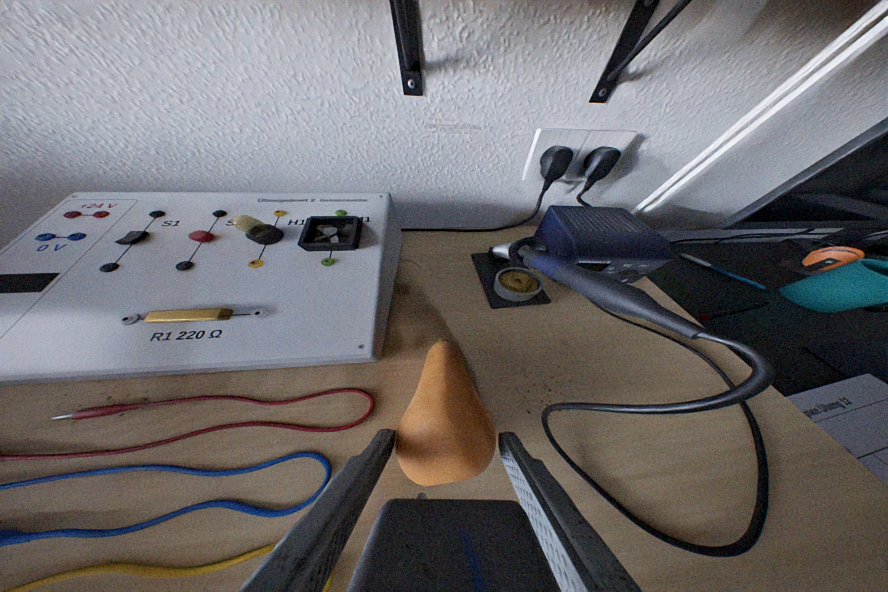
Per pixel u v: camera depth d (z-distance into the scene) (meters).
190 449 0.149
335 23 0.185
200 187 0.309
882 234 0.513
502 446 0.123
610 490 0.140
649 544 0.124
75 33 0.180
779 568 0.119
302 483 0.138
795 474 0.149
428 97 0.235
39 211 0.325
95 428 0.157
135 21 0.176
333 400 0.175
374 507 0.131
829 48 0.176
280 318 0.189
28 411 0.163
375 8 0.179
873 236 0.563
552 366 0.203
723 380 0.198
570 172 0.320
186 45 0.190
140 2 0.169
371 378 0.190
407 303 0.257
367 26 0.188
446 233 0.386
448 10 0.183
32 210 0.323
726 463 0.153
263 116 0.240
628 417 0.173
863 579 0.117
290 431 0.159
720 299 0.353
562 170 0.293
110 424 0.159
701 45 0.213
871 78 0.249
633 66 0.224
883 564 0.121
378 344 0.193
